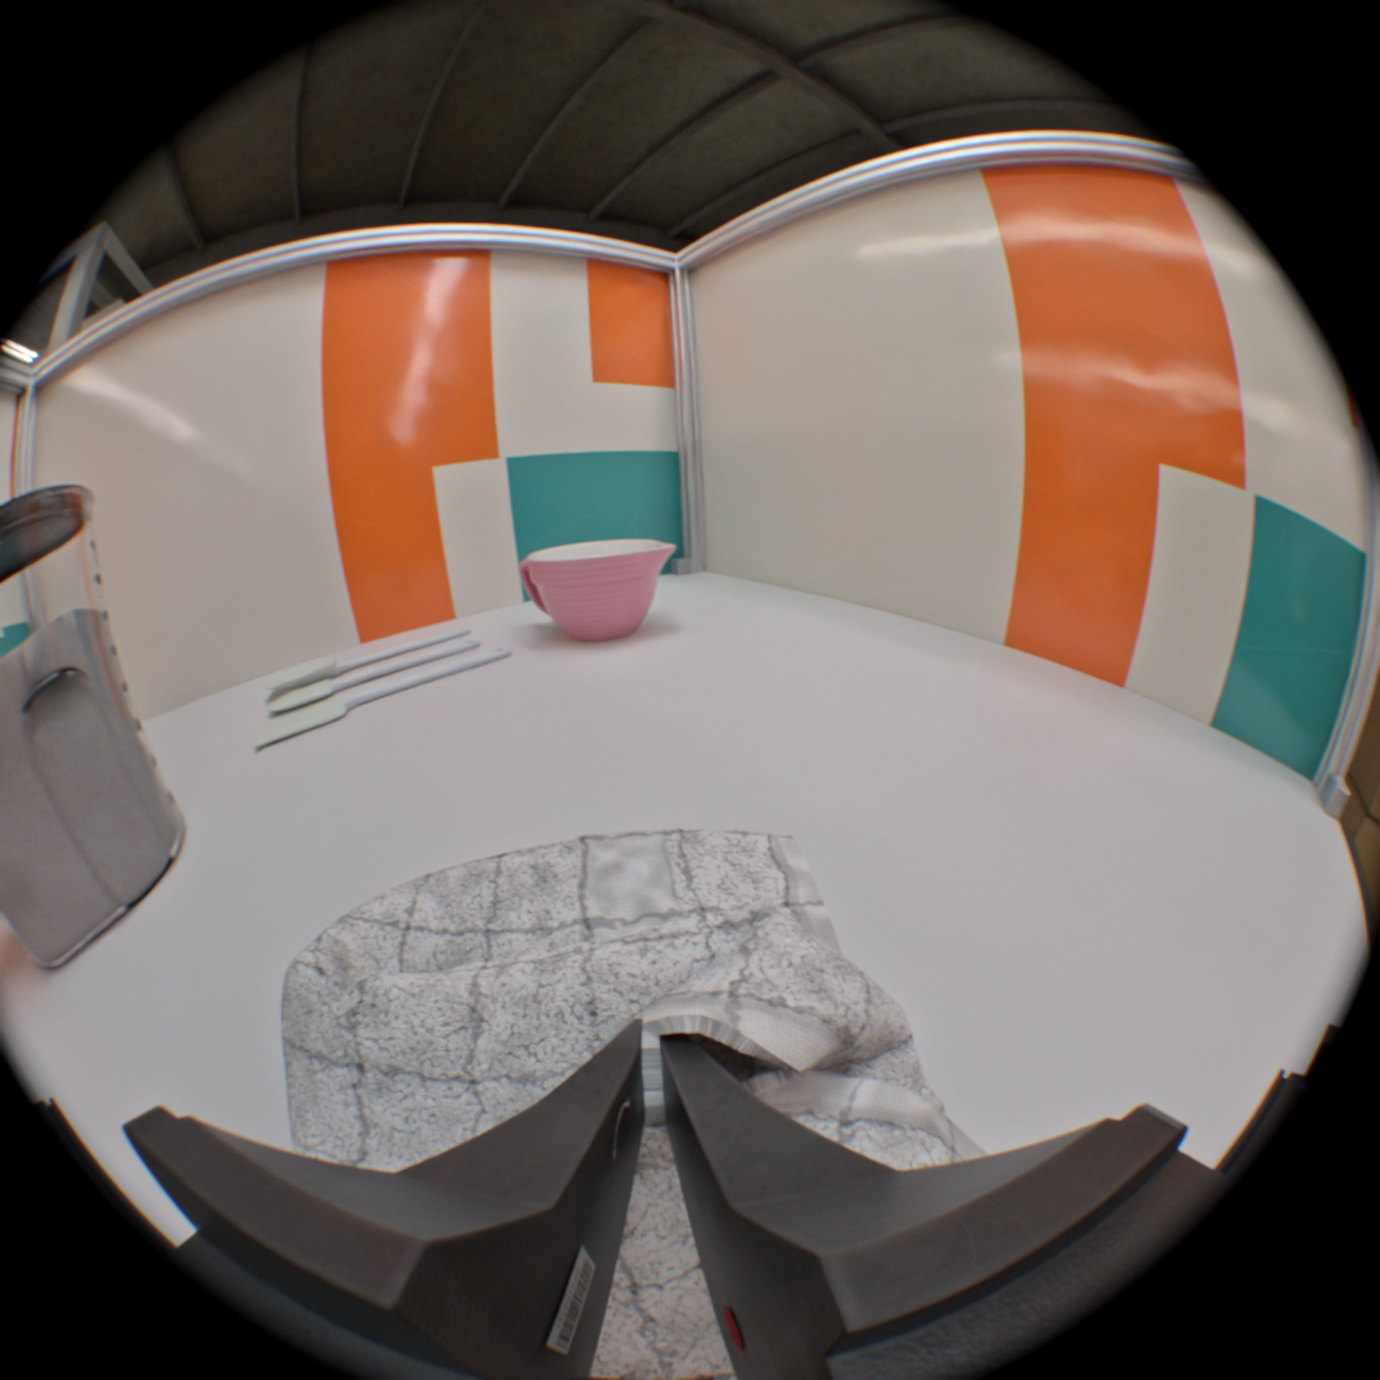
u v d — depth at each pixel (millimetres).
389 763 253
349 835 190
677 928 99
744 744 257
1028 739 233
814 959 81
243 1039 81
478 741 275
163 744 281
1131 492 227
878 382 404
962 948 121
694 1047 60
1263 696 144
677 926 99
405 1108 62
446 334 432
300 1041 64
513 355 495
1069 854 145
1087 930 108
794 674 345
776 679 338
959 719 264
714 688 329
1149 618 247
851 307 381
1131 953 90
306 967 79
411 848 185
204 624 378
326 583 471
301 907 144
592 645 436
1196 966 67
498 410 519
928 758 228
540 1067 75
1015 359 267
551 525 627
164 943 101
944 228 236
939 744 240
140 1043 52
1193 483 167
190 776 231
